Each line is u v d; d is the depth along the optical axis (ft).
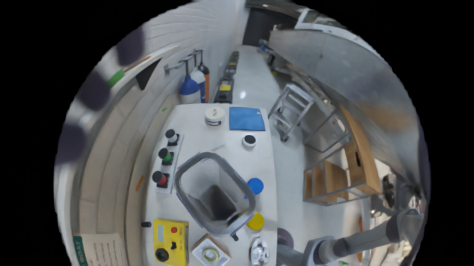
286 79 8.677
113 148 0.682
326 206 5.027
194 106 1.871
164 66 0.945
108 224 0.599
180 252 1.029
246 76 7.465
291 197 4.844
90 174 0.384
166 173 1.328
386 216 6.484
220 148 1.680
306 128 6.364
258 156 1.737
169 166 1.416
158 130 1.522
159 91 1.217
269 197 1.586
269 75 8.286
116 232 0.703
